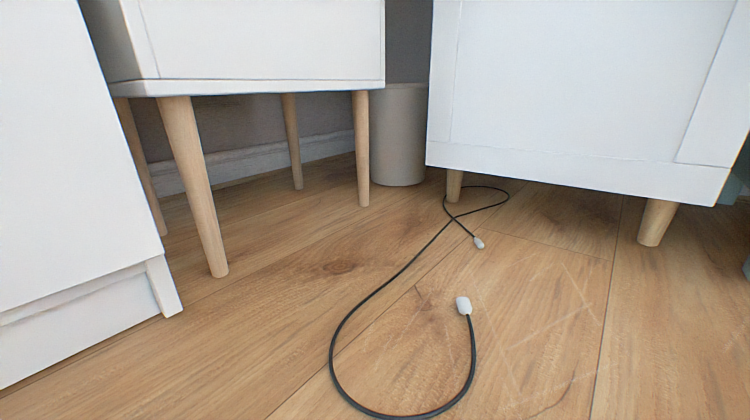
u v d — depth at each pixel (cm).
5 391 26.4
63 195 23.7
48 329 27.6
